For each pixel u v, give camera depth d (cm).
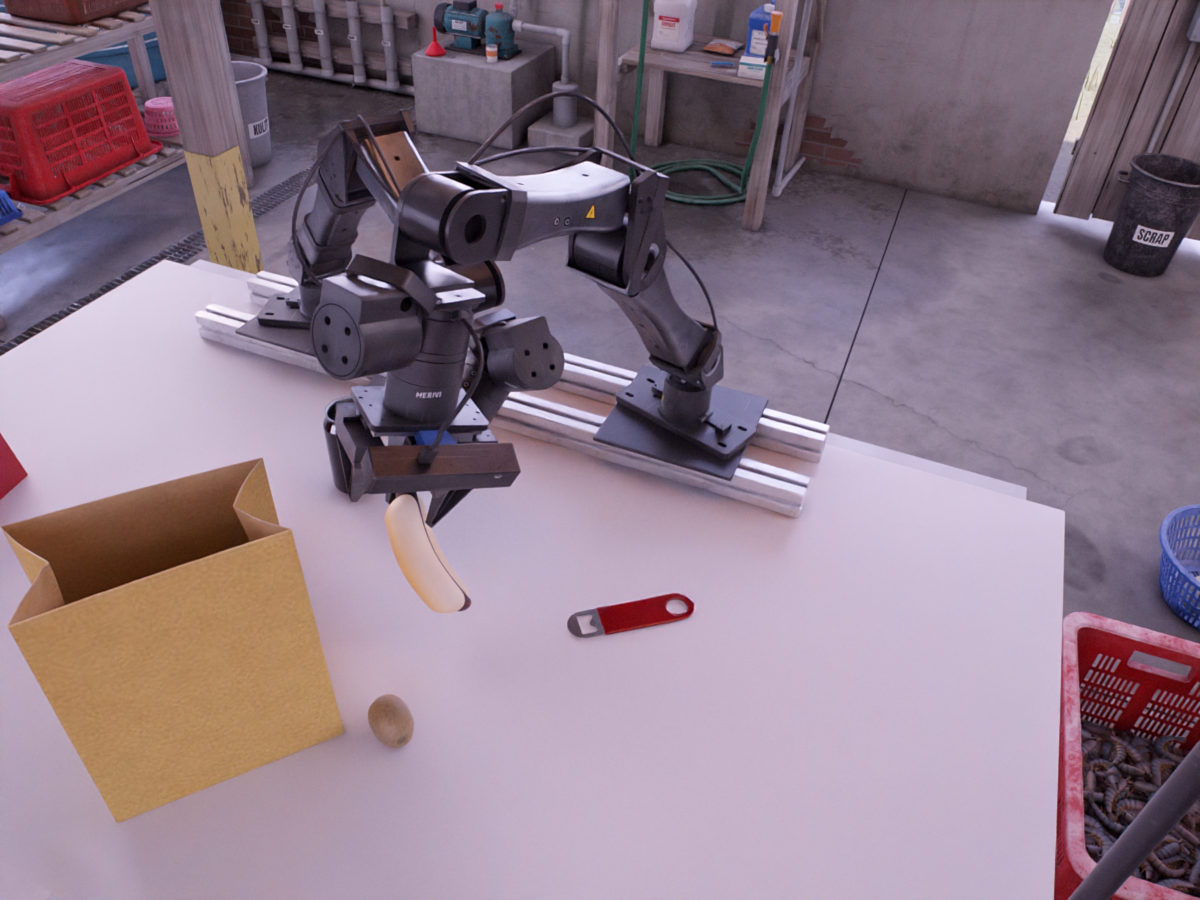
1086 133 388.3
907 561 111.2
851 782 87.6
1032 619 104.8
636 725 91.4
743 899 78.3
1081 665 189.3
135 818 81.0
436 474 71.4
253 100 396.9
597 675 95.9
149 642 71.7
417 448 71.9
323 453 121.4
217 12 351.9
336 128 100.7
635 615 102.0
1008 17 376.0
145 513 78.1
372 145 99.2
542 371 91.5
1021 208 418.4
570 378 133.0
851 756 89.8
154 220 369.9
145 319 144.6
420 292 68.0
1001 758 90.3
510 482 76.2
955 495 121.2
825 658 99.1
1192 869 166.5
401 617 100.6
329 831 81.2
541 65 448.1
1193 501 264.8
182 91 201.5
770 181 431.3
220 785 84.0
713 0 416.4
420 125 455.5
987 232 400.4
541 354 91.4
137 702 74.1
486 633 99.5
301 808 82.7
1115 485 268.7
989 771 89.1
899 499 120.0
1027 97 390.8
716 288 348.3
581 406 132.3
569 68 461.5
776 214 402.9
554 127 444.4
